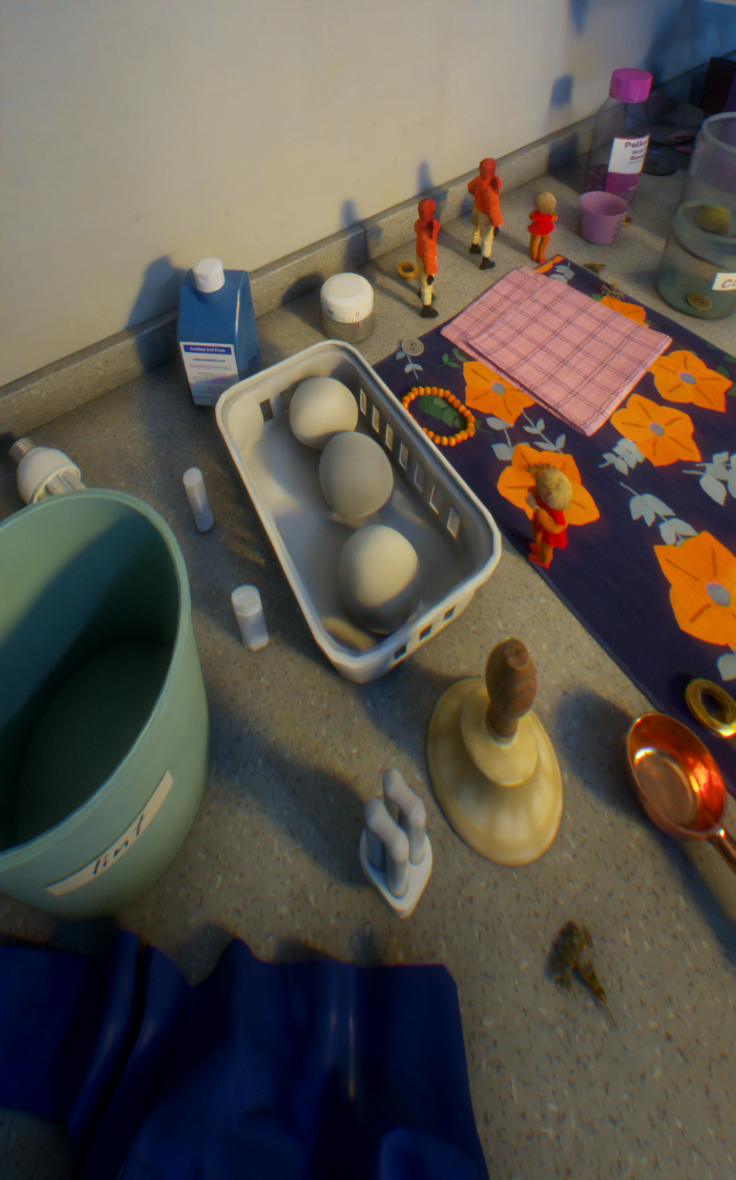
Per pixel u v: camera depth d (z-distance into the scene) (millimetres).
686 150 983
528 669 290
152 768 283
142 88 556
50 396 604
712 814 333
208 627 443
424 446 489
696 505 490
